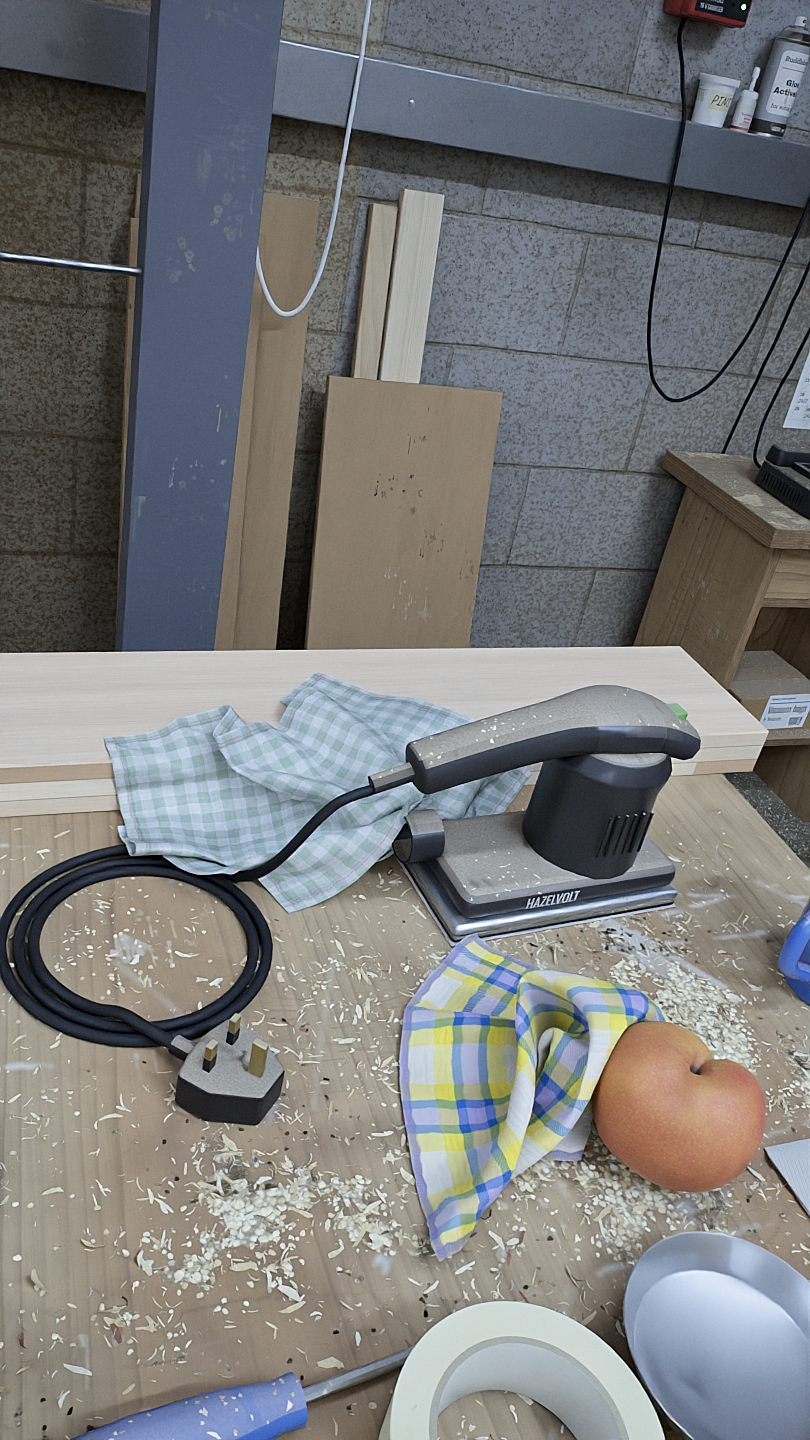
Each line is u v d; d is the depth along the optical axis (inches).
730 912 32.15
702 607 90.91
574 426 89.19
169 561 63.77
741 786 105.61
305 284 75.02
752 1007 28.95
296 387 77.88
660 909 31.63
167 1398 18.46
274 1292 20.30
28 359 73.54
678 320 86.80
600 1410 18.31
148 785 30.76
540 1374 19.04
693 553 91.83
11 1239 20.24
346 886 29.40
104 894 28.15
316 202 72.97
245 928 27.75
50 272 71.03
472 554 85.82
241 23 50.15
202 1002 25.75
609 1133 22.99
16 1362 18.51
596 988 24.38
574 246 80.85
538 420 87.88
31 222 69.11
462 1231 21.49
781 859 34.87
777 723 97.08
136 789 30.71
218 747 31.16
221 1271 20.36
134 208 70.08
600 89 75.27
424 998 27.00
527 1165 22.81
